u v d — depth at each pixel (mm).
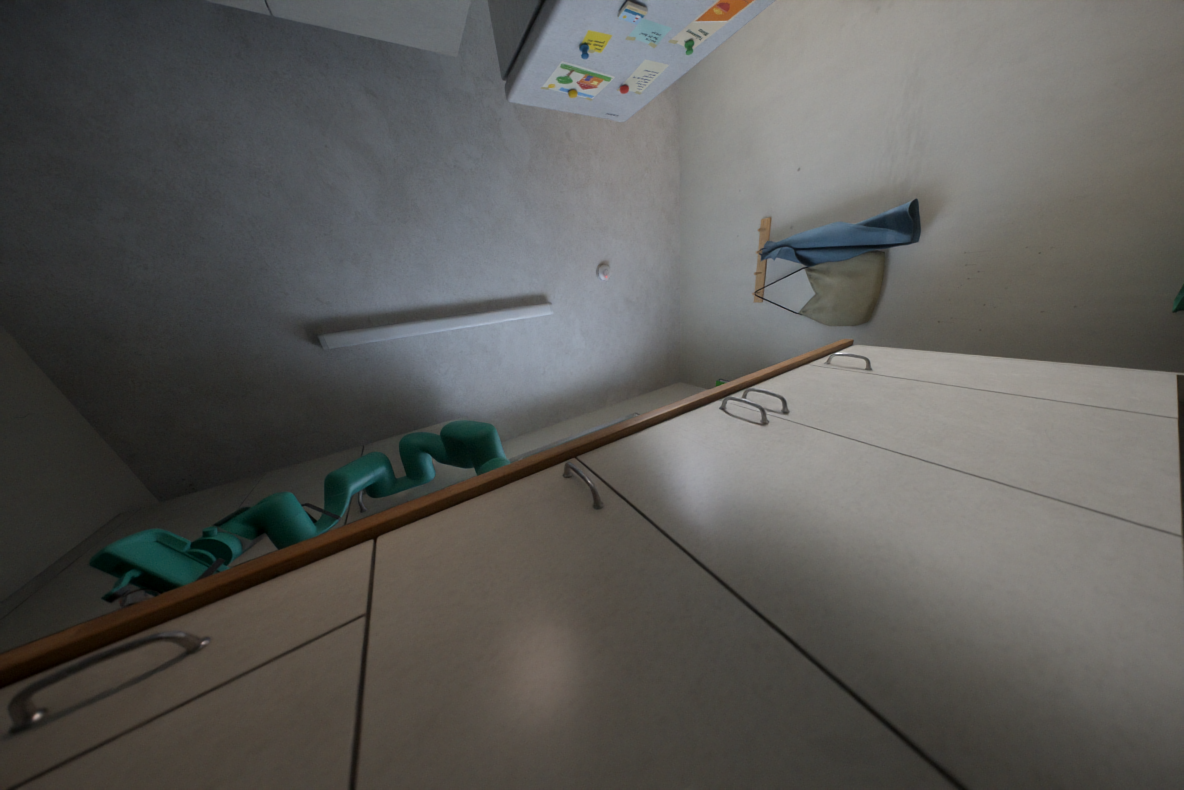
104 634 403
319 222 1376
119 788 276
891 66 1288
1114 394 728
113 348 1187
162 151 1117
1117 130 955
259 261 1317
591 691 305
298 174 1303
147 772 284
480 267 1764
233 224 1251
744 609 362
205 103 1135
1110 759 233
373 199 1446
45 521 986
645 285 2399
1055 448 571
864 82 1366
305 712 314
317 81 1256
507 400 2083
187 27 1071
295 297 1406
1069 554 382
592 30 854
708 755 256
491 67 1530
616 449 735
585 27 841
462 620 386
